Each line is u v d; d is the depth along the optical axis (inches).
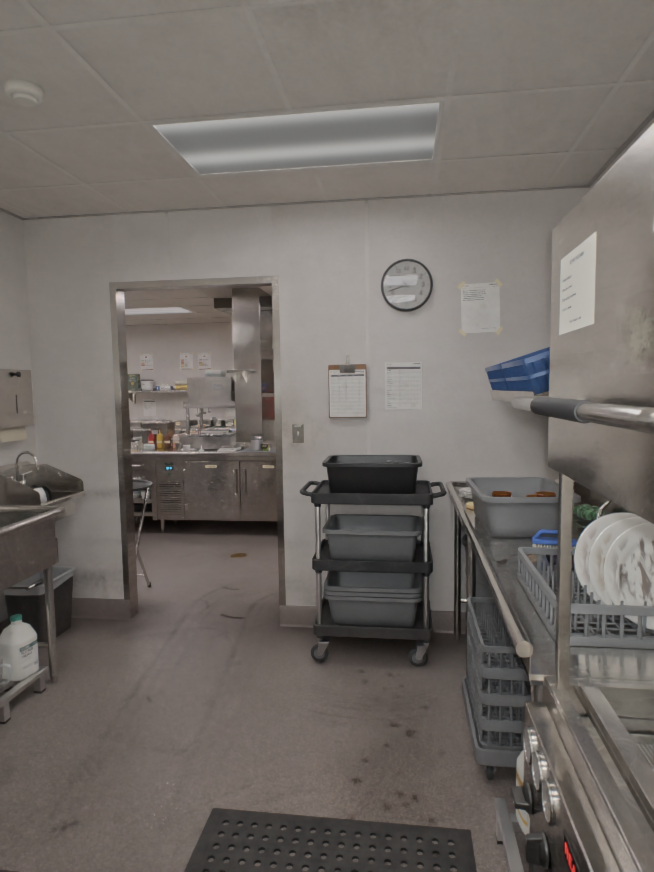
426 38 70.19
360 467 117.45
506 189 124.50
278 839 74.09
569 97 85.09
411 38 70.14
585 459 36.49
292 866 69.82
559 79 80.02
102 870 69.69
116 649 129.37
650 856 29.75
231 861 70.30
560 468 42.33
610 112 89.92
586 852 32.07
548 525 90.55
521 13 65.68
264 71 76.90
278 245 133.10
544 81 80.48
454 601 130.72
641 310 27.83
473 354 129.50
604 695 46.45
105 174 112.51
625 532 56.71
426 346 130.71
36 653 110.29
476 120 91.96
